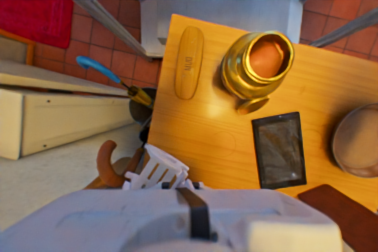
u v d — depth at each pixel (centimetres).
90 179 33.0
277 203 10.5
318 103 31.4
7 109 31.8
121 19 104.0
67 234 6.6
